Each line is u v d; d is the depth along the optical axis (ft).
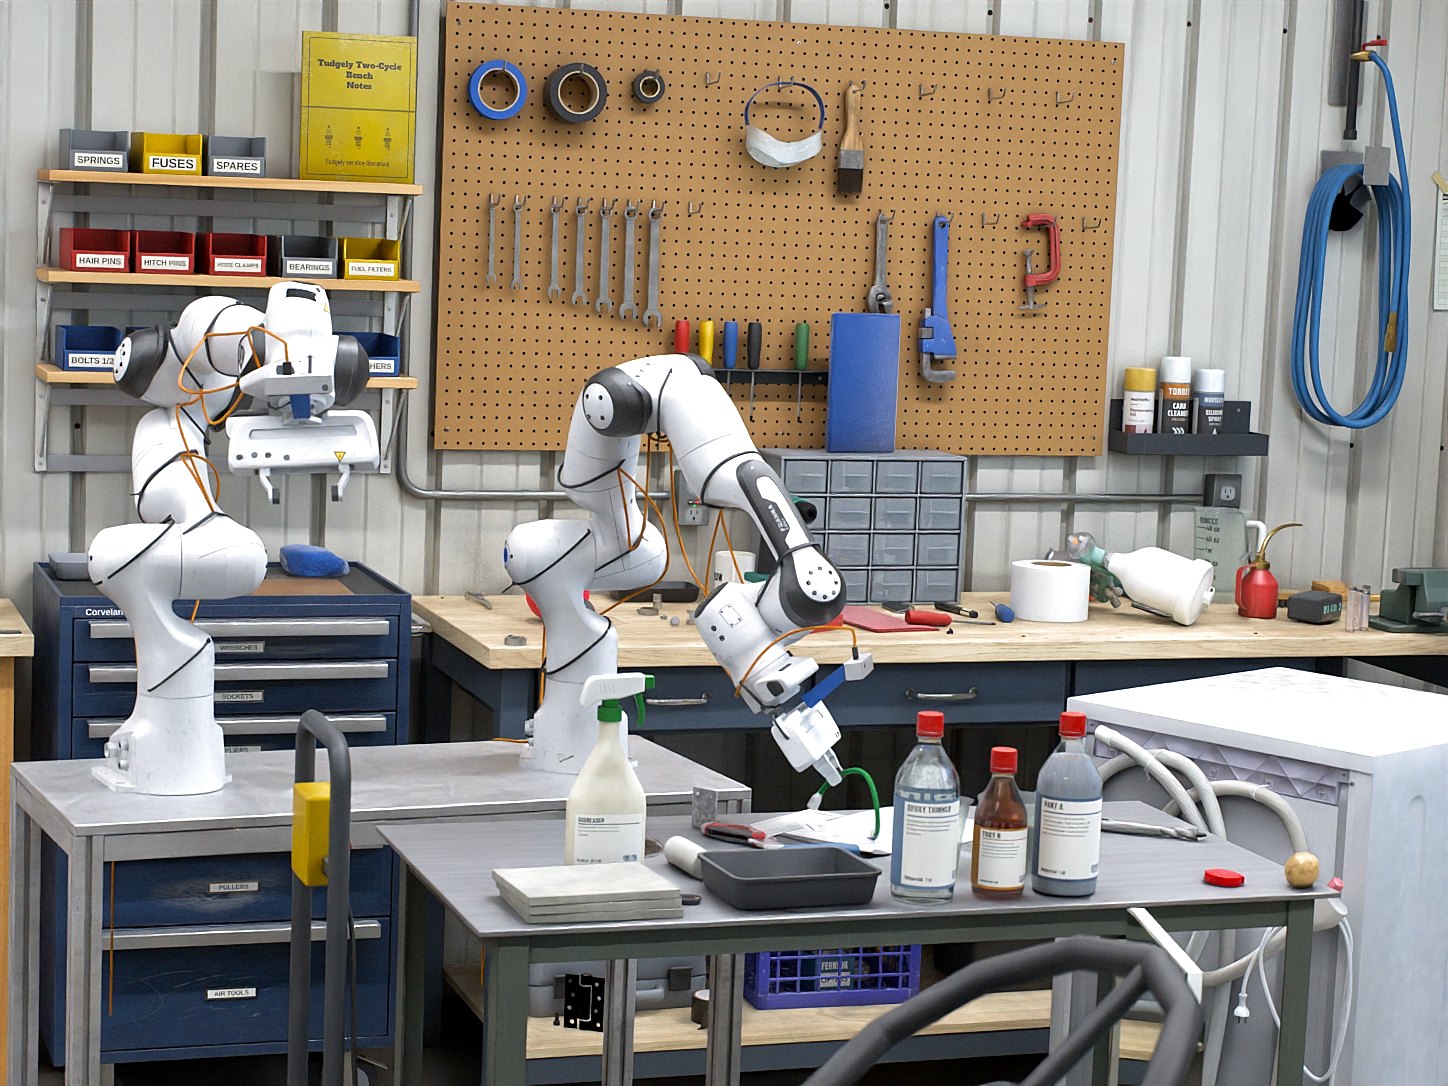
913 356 19.490
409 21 18.192
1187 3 19.909
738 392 19.119
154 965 16.830
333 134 17.790
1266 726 15.575
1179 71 19.953
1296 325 20.254
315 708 16.949
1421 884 15.316
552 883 11.936
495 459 18.726
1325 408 20.208
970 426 19.689
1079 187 19.729
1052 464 20.013
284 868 17.009
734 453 13.648
